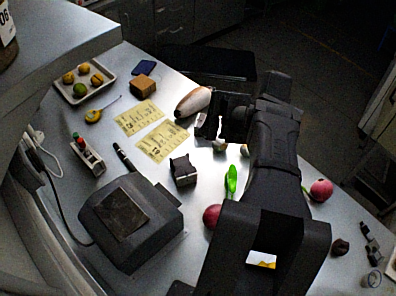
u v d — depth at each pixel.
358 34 3.519
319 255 0.161
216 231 0.170
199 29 2.411
